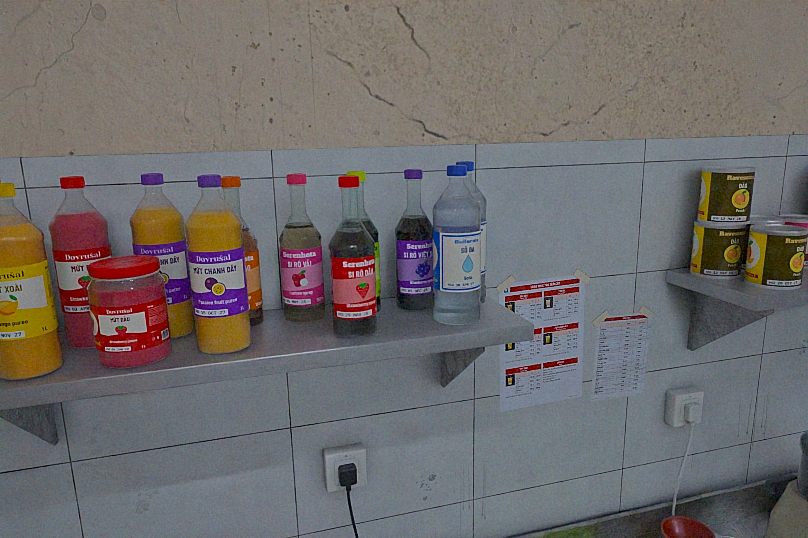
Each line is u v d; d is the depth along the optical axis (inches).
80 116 37.89
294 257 39.25
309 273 39.66
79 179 35.29
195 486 45.17
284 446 46.55
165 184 40.03
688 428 58.33
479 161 46.12
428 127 44.55
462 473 51.84
